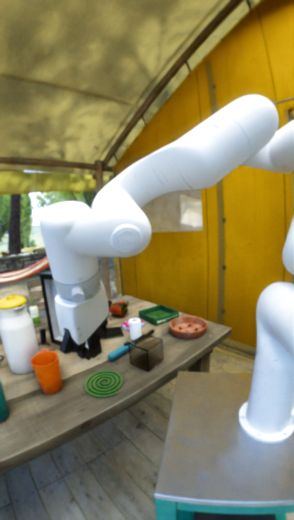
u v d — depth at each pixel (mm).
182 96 1912
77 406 473
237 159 273
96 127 2379
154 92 2061
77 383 562
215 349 1995
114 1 1061
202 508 253
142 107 2236
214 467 303
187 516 548
